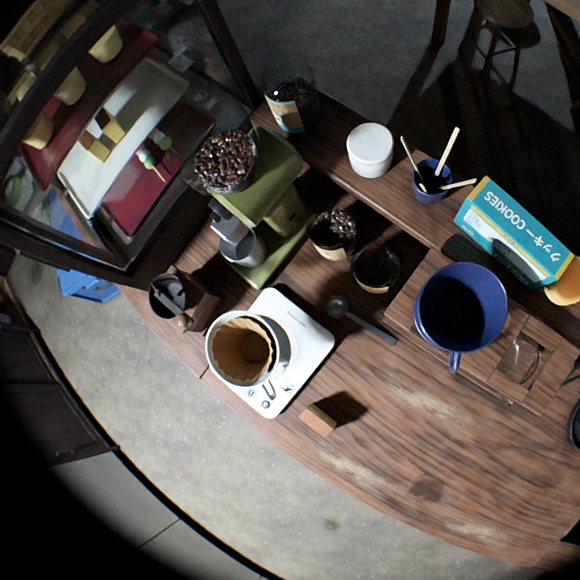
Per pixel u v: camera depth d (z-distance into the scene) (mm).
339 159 644
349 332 696
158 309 599
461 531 539
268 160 531
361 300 715
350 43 2007
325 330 682
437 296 515
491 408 634
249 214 531
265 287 729
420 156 640
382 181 629
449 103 1855
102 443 1237
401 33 2019
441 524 550
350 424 638
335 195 783
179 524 1083
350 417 643
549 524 518
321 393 660
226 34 510
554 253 469
